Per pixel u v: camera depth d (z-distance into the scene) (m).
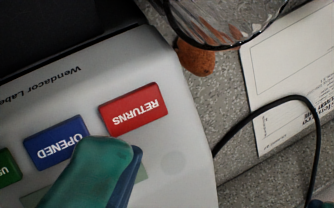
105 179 0.054
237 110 0.355
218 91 0.322
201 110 0.329
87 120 0.143
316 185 0.412
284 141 0.448
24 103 0.140
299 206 0.419
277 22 0.290
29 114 0.137
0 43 0.147
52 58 0.163
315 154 0.422
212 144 0.377
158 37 0.156
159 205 0.173
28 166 0.141
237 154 0.415
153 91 0.144
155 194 0.164
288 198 0.411
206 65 0.246
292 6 0.288
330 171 0.419
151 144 0.155
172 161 0.160
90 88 0.141
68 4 0.150
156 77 0.147
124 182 0.056
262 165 0.452
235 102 0.344
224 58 0.296
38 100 0.139
